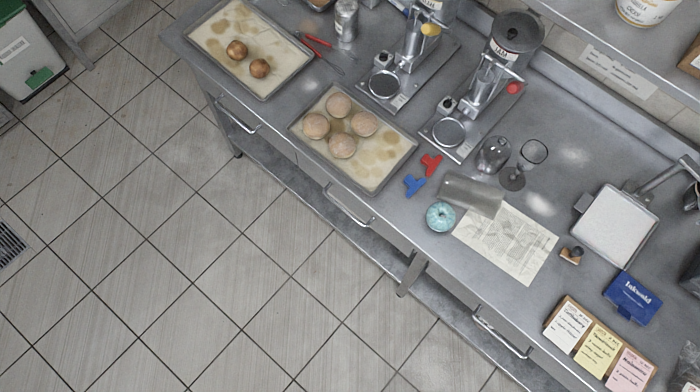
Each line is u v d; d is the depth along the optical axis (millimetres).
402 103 1499
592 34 1026
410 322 2168
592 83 1451
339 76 1543
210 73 1537
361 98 1517
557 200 1412
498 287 1323
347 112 1460
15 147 2422
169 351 2108
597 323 1274
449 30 1312
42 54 2400
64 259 2237
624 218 1393
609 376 1230
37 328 2132
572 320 1274
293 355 2111
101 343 2115
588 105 1522
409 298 2204
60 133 2453
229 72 1537
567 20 1040
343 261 2256
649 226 1386
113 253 2250
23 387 2052
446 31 1291
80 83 2553
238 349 2116
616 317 1302
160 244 2269
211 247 2268
